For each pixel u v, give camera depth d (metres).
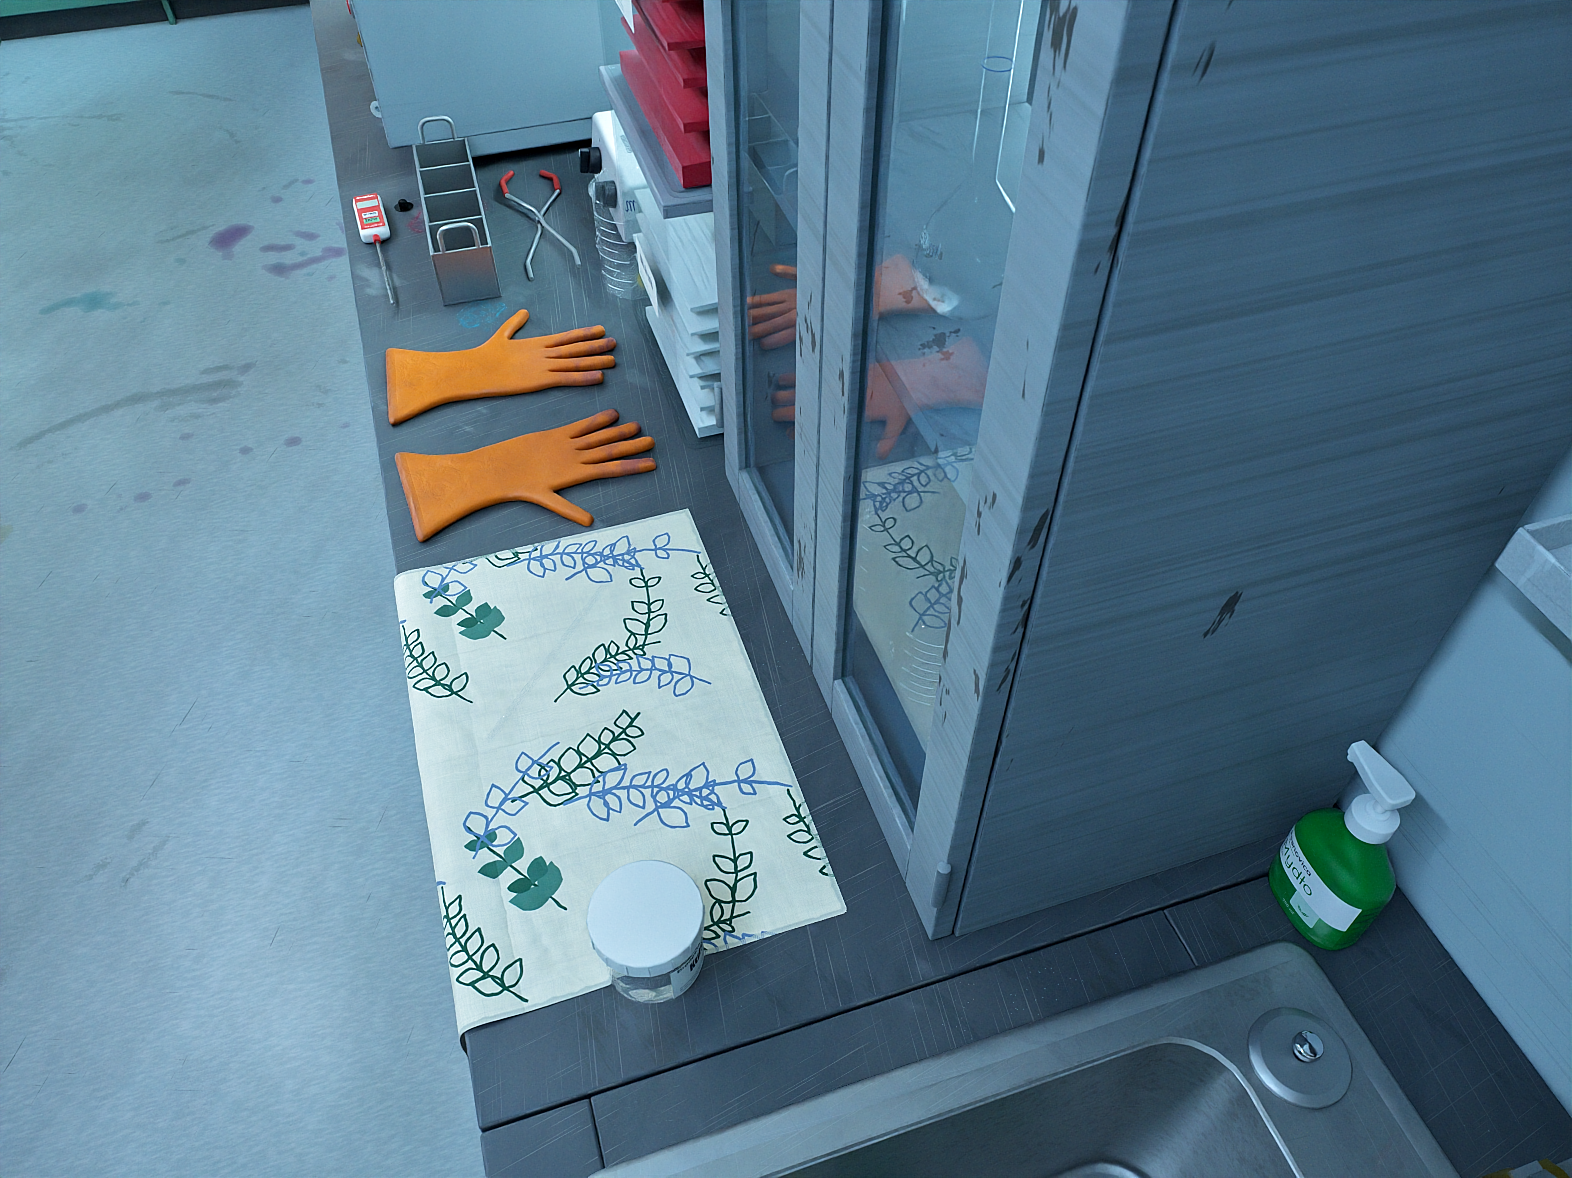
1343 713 0.808
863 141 0.626
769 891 0.900
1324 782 0.886
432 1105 1.665
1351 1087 0.801
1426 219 0.486
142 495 2.499
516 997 0.845
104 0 3.939
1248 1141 0.814
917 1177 0.859
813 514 0.906
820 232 0.728
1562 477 0.686
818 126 0.686
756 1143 0.777
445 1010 1.756
